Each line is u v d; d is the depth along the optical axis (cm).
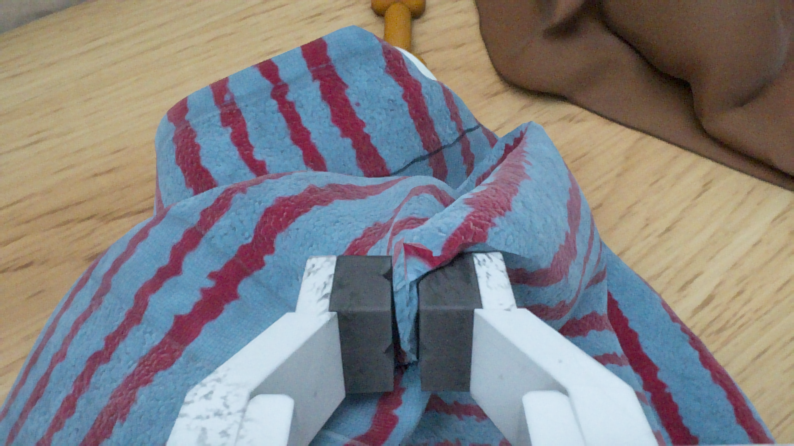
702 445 18.3
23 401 13.1
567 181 14.5
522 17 26.8
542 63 23.9
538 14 26.3
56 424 11.9
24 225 21.7
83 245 21.5
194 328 12.2
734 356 21.0
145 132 23.6
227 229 13.1
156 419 10.7
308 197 13.2
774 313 21.8
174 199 15.5
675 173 24.1
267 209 13.0
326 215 12.8
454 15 27.1
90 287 13.9
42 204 22.1
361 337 9.0
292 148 15.4
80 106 24.0
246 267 12.9
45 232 21.6
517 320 8.4
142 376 11.6
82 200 22.2
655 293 20.7
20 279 20.8
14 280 20.8
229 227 13.1
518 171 12.4
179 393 11.0
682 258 22.5
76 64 24.8
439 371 9.4
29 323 20.2
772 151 23.4
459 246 9.4
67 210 22.0
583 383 7.2
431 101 17.1
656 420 19.3
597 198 23.4
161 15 26.1
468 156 18.5
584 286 14.8
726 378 19.1
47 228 21.7
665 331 20.0
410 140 16.6
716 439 18.2
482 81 25.6
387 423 10.0
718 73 22.3
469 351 9.1
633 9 24.5
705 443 18.3
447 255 9.4
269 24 26.3
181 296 12.7
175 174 15.5
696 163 24.4
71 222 21.8
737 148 23.9
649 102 25.3
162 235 13.4
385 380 9.5
